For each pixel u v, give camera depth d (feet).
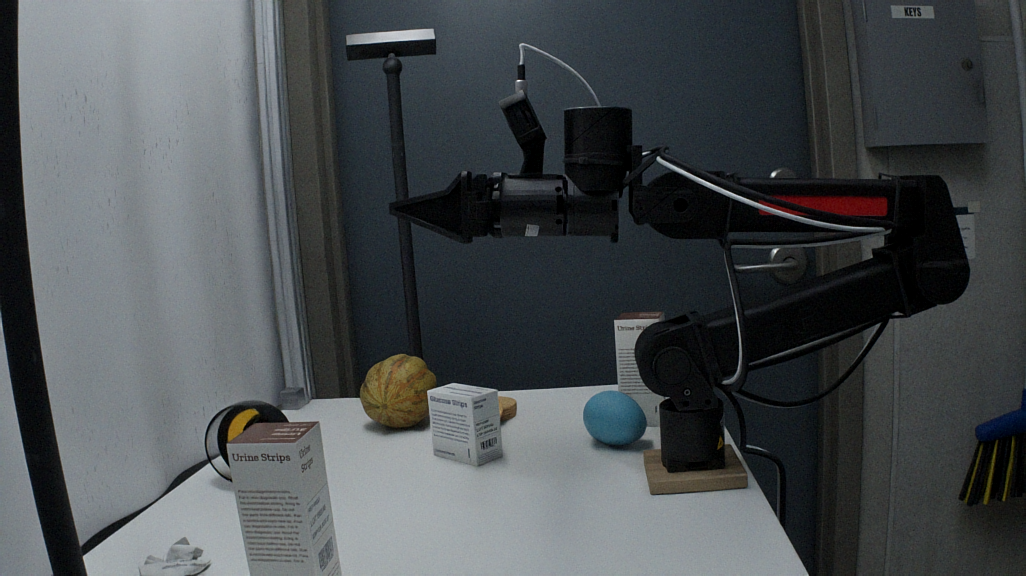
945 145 4.613
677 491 2.290
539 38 5.037
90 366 2.246
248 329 3.540
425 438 3.073
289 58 4.850
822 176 4.834
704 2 4.925
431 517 2.268
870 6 4.338
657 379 2.269
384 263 5.281
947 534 4.887
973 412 4.782
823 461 5.041
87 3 2.233
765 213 2.240
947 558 4.905
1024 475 4.797
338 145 5.218
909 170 4.653
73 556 1.112
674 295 5.153
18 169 1.059
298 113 4.885
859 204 2.211
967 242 4.662
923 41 4.332
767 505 2.130
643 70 5.008
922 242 2.151
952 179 4.633
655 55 4.991
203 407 2.941
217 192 3.243
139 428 2.440
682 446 2.331
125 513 2.327
